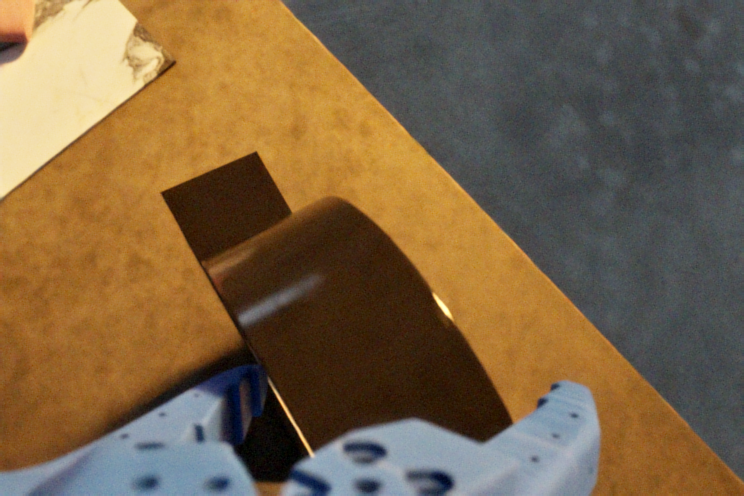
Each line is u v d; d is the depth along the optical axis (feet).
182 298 0.707
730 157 4.218
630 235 3.968
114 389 0.677
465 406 0.404
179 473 0.241
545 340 0.779
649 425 0.786
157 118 0.737
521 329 0.776
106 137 0.722
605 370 0.787
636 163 4.068
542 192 3.904
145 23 0.755
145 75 0.737
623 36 4.224
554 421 0.380
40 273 0.683
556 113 4.021
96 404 0.671
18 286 0.677
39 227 0.691
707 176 4.156
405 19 3.936
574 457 0.346
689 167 4.141
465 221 0.787
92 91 0.722
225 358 0.704
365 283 0.427
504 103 3.963
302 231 0.479
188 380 0.693
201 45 0.763
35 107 0.706
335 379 0.396
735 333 3.990
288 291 0.431
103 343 0.683
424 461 0.248
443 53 3.944
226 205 0.734
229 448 0.272
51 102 0.711
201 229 0.723
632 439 0.778
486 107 3.934
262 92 0.767
